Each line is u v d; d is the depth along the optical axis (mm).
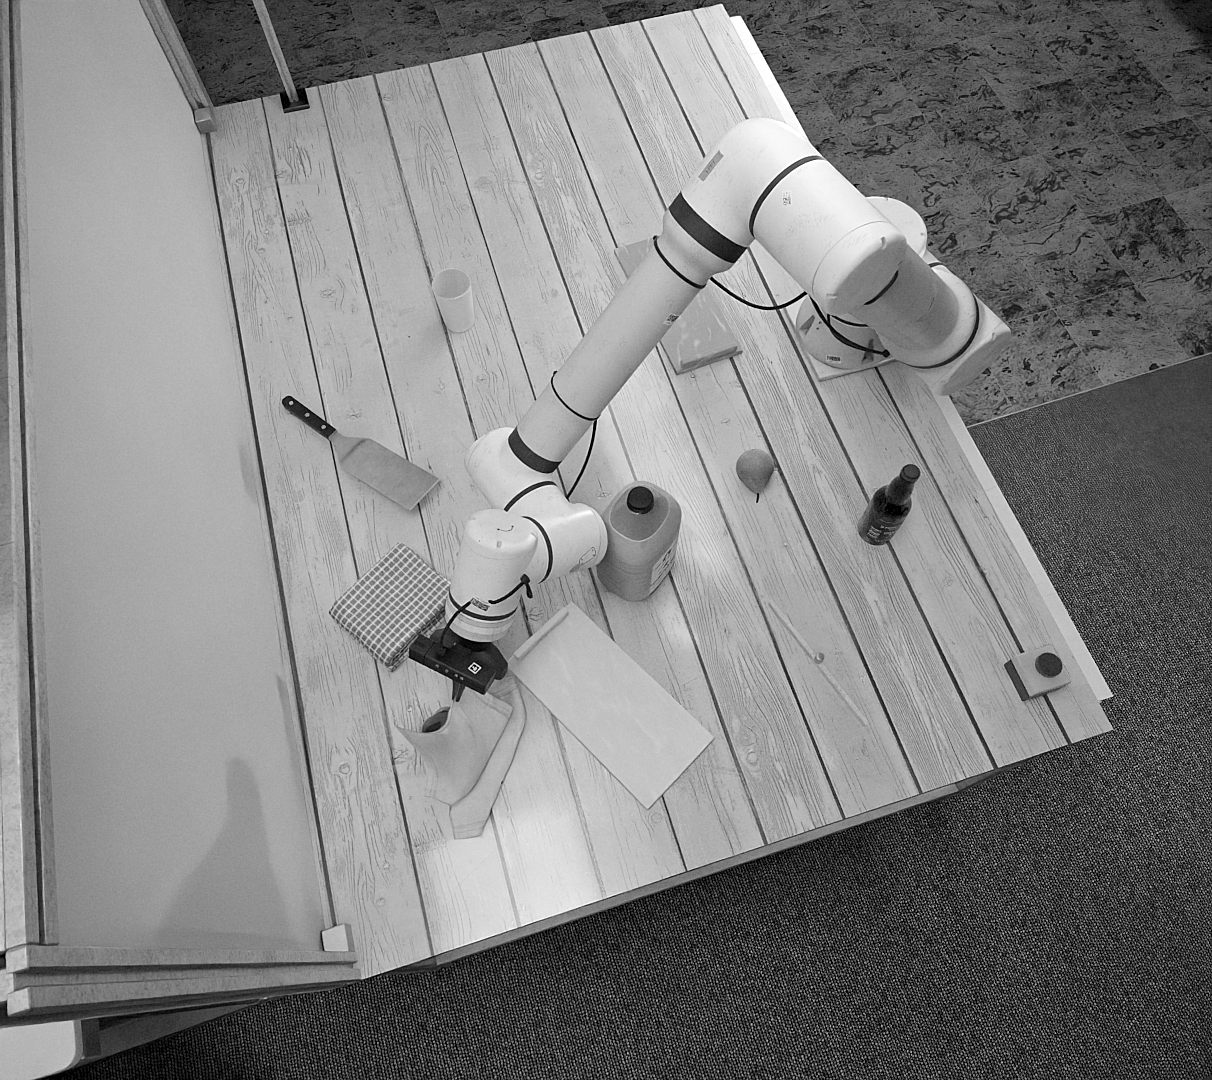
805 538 1676
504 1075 2025
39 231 1037
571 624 1590
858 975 2114
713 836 1454
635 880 1425
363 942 1385
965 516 1698
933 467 1741
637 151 2088
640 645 1587
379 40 3458
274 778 1347
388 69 3390
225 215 1999
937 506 1706
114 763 871
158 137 1703
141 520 1106
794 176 1057
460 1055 2040
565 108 2145
